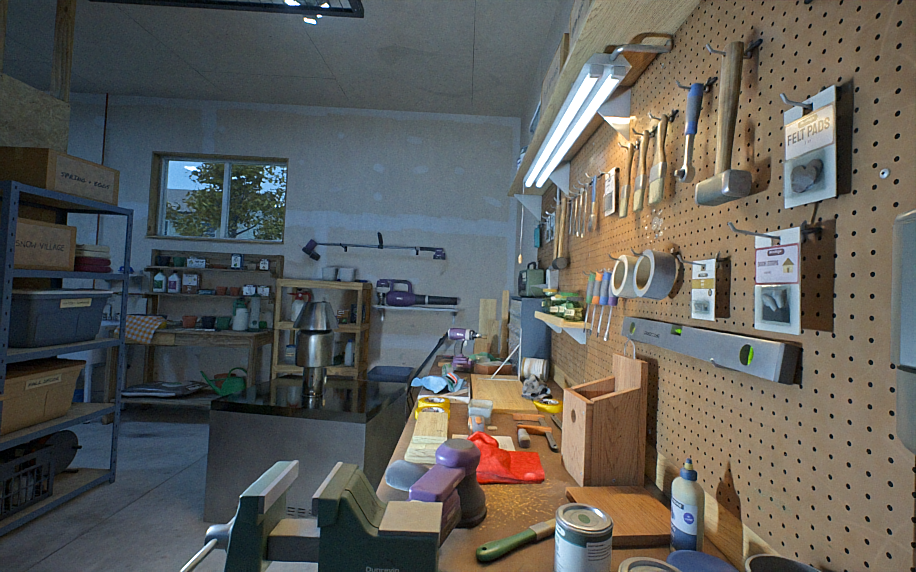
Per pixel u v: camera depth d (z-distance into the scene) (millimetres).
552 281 2189
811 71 603
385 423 2593
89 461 3053
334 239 4462
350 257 4461
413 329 4457
